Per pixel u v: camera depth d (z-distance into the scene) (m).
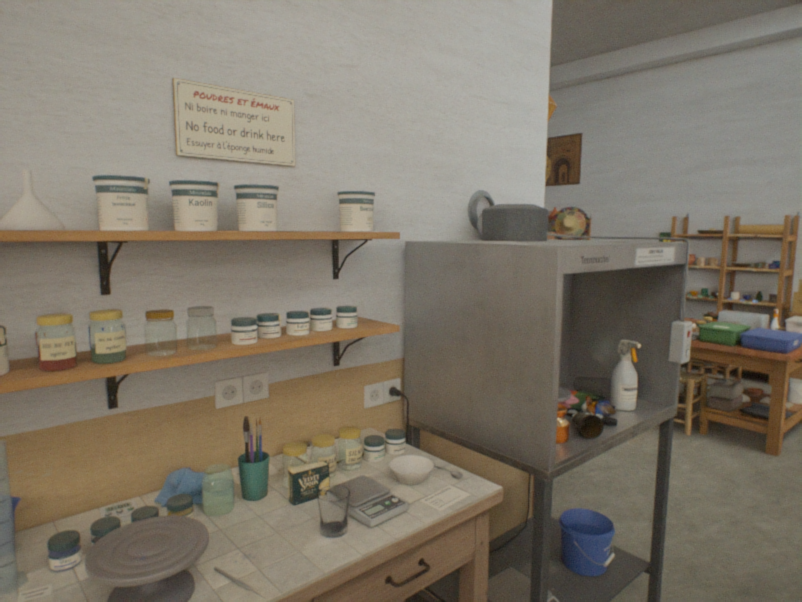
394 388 2.033
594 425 1.903
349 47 1.778
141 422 1.467
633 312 2.283
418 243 1.937
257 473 1.440
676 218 6.308
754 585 2.478
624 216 7.153
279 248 1.686
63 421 1.343
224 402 1.608
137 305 1.429
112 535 1.092
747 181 6.055
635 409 2.163
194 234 1.290
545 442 1.594
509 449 1.699
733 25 5.800
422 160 2.041
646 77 6.793
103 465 1.415
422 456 1.748
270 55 1.601
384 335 2.006
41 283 1.284
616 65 6.794
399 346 2.061
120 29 1.338
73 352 1.181
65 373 1.144
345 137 1.804
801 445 4.112
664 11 5.575
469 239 2.259
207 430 1.592
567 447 1.778
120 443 1.437
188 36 1.444
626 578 2.184
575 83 7.473
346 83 1.785
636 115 6.926
